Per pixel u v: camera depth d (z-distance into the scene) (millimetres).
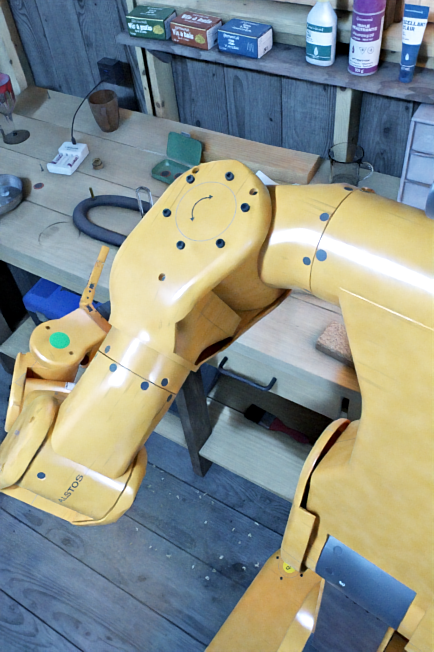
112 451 551
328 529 724
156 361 526
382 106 1487
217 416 1946
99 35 1824
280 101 1639
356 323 497
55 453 547
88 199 1537
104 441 544
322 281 496
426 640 677
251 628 1334
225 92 1721
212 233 499
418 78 1253
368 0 1168
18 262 1594
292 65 1344
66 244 1462
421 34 1173
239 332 597
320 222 486
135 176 1620
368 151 1599
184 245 504
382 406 535
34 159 1725
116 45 1815
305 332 1208
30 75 2114
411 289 449
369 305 477
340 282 484
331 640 962
